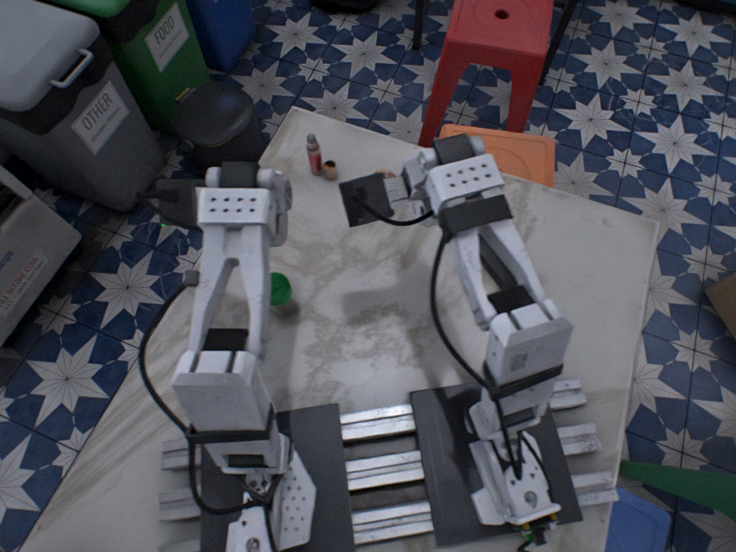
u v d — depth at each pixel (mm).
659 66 1814
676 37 1878
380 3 1963
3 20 1143
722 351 1356
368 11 1943
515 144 1102
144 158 1513
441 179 360
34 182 1597
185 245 1498
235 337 334
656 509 789
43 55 1100
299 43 1868
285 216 464
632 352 603
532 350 328
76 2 1196
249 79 1790
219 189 355
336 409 539
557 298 633
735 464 1233
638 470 1148
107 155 1356
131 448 556
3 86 1063
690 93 1757
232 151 1449
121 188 1463
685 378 1324
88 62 1125
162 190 402
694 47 1855
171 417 347
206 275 347
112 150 1368
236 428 347
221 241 350
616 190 1582
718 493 894
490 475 490
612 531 776
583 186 1589
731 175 1606
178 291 342
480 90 1766
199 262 656
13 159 1524
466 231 359
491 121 1705
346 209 426
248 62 1826
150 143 1514
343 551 481
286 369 594
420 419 534
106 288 1438
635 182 1595
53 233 1326
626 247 665
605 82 1781
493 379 358
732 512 851
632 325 618
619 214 687
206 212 350
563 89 1767
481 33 1254
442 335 345
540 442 524
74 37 1132
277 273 566
